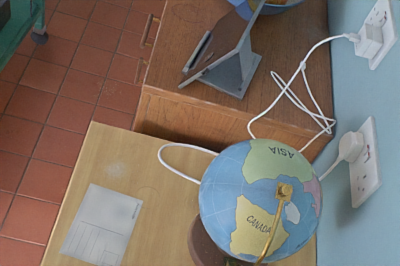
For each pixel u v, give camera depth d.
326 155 1.077
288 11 1.265
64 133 1.890
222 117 1.047
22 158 1.783
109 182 0.960
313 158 1.118
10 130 1.837
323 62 1.182
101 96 2.040
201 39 1.117
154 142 1.043
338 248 0.905
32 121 1.887
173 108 1.044
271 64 1.129
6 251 1.578
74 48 2.155
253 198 0.716
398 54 0.871
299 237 0.741
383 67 0.916
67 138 1.880
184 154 1.045
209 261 0.894
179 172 1.009
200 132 1.095
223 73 1.062
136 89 2.110
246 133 1.079
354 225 0.868
